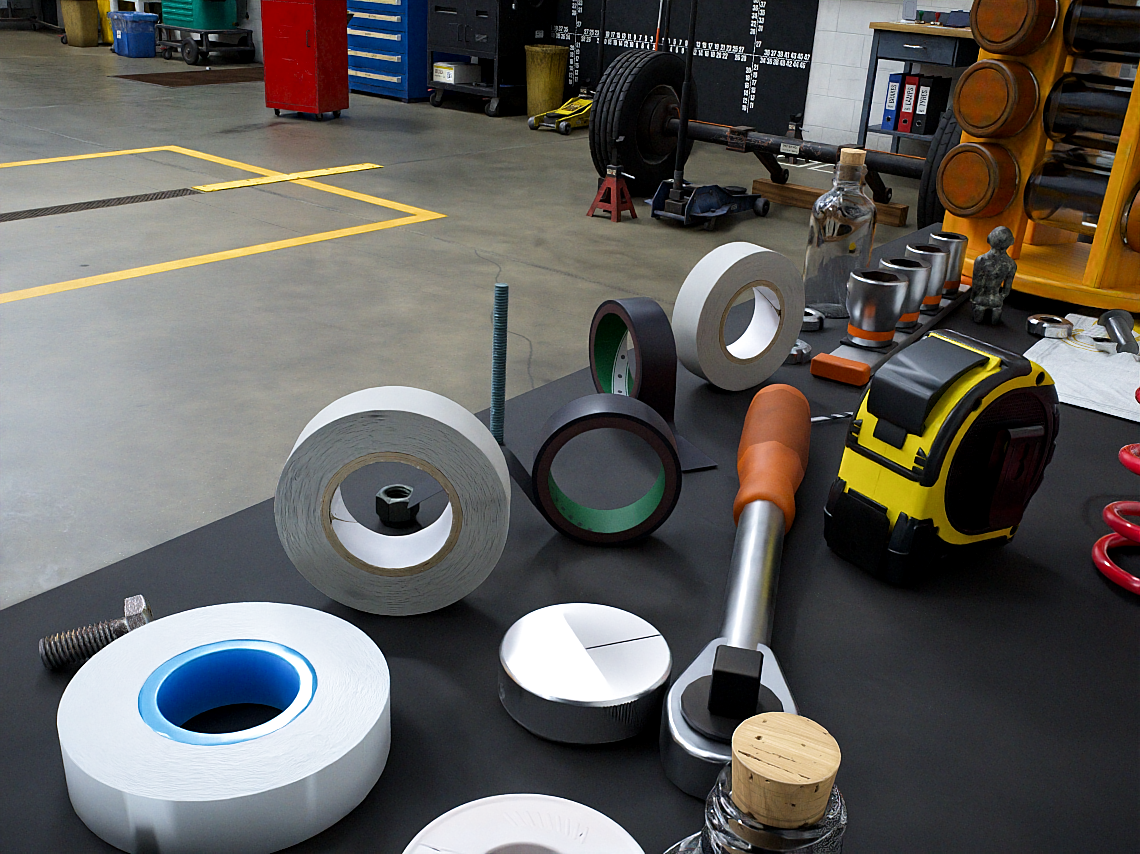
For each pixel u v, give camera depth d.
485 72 8.948
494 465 0.336
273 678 0.304
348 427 0.328
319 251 4.505
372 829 0.270
